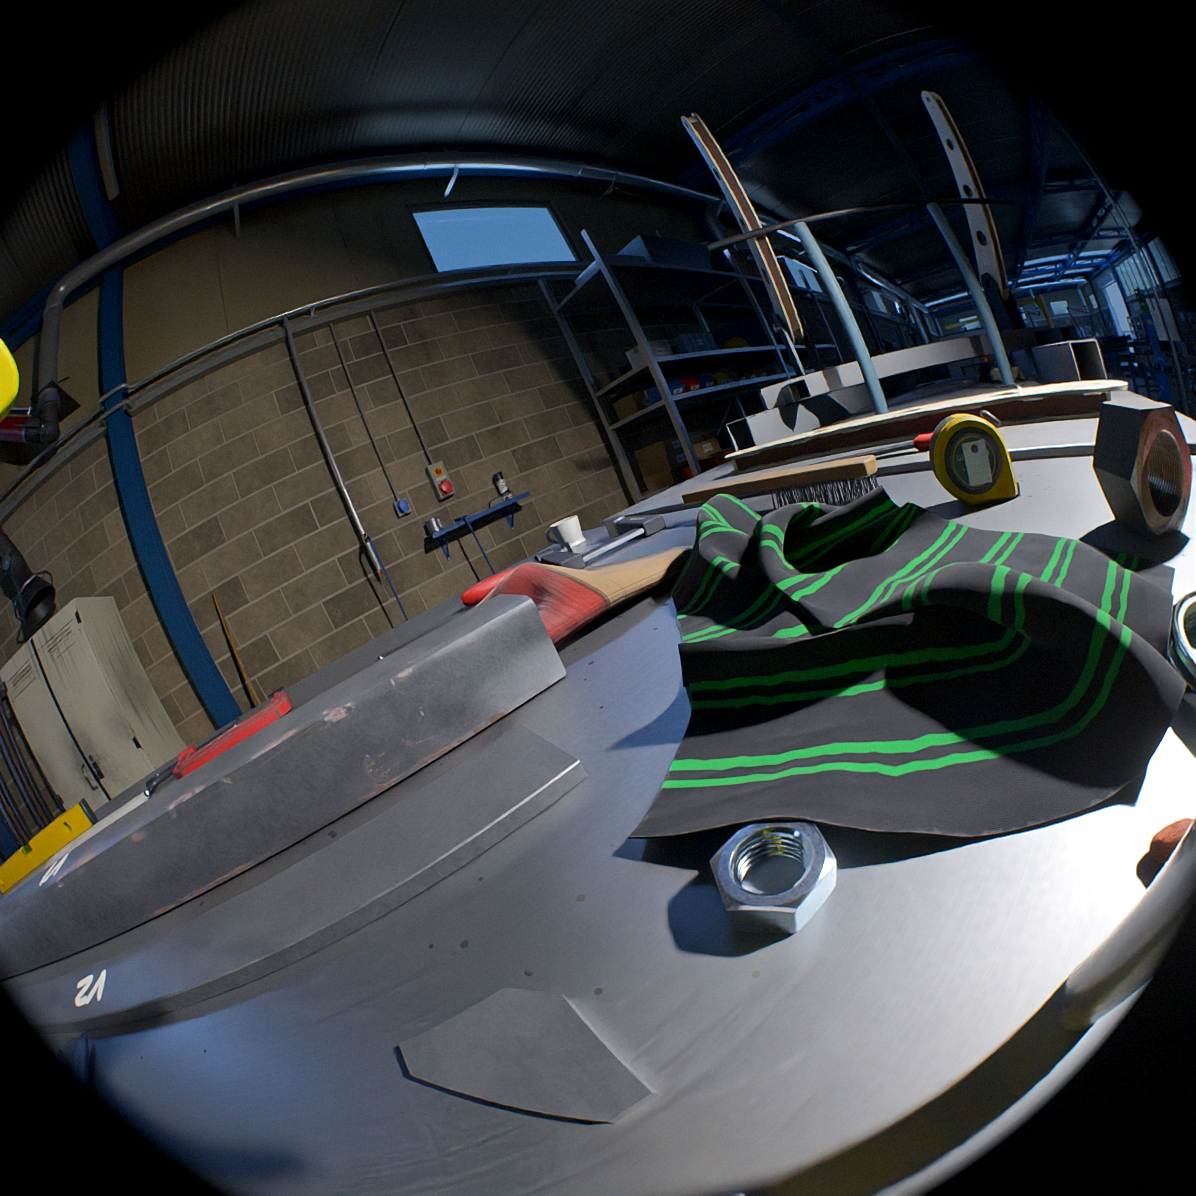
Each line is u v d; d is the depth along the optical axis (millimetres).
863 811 90
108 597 1463
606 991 78
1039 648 86
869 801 93
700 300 3495
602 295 2812
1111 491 96
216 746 404
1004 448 194
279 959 99
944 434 223
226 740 414
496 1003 77
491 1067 57
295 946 104
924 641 130
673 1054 55
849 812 90
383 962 102
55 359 840
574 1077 52
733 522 345
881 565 211
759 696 164
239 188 1268
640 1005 71
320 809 195
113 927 98
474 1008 76
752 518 352
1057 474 190
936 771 90
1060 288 7483
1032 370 845
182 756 406
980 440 203
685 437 2556
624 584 338
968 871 58
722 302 3765
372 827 171
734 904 79
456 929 113
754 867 99
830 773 109
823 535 246
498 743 209
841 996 51
